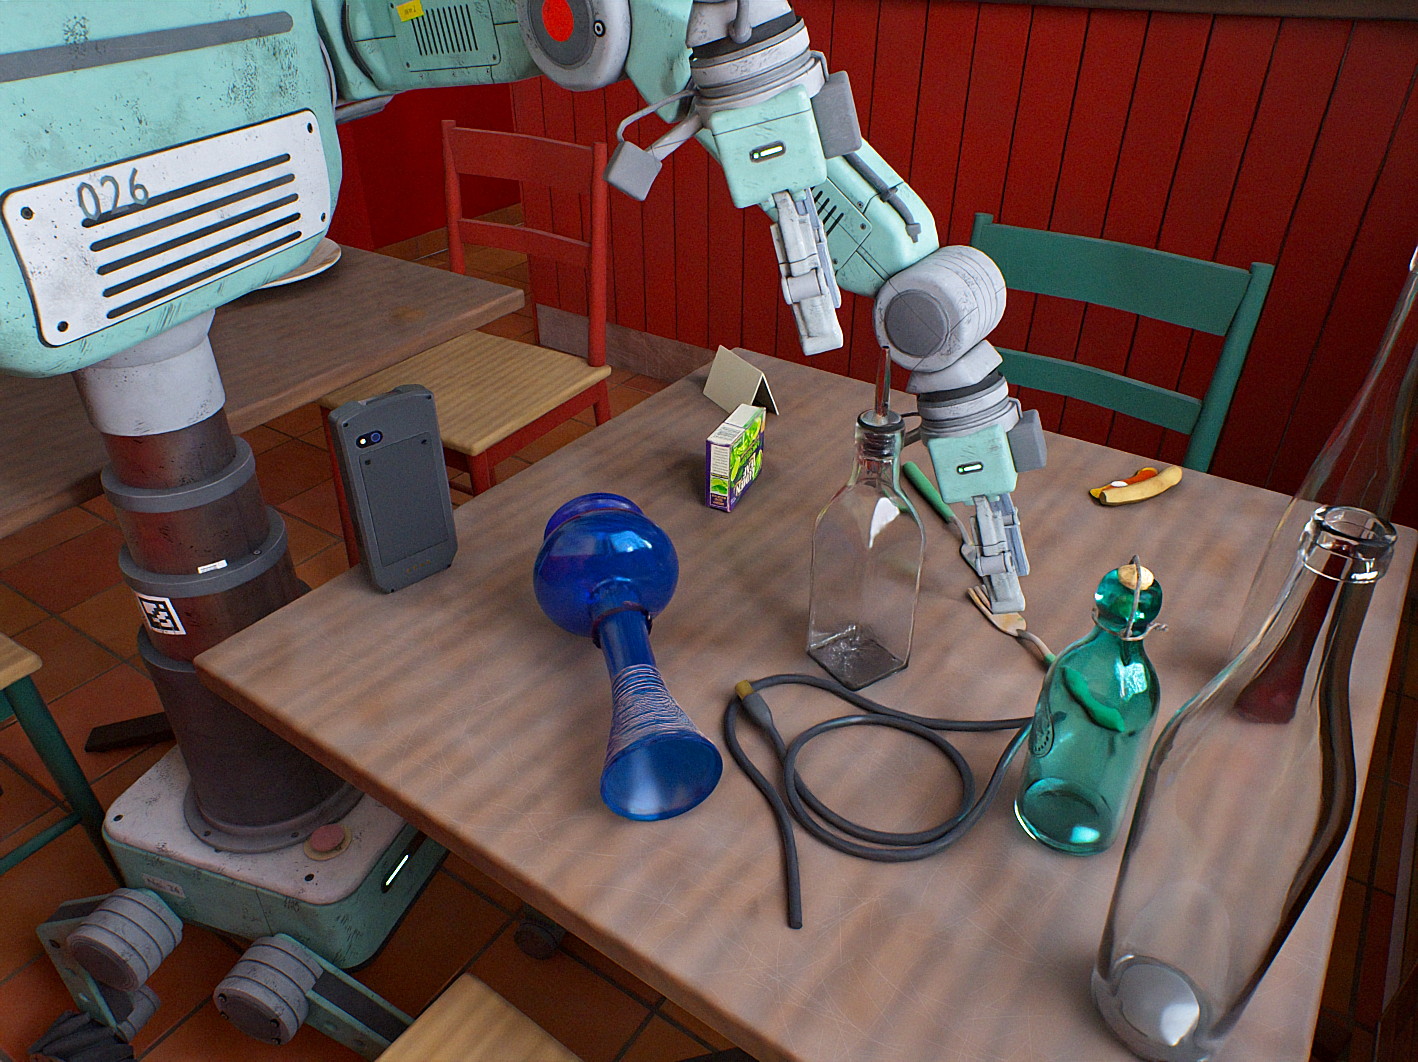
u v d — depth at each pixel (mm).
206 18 726
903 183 698
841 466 1019
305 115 832
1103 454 1040
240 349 1270
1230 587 845
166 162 711
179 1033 1302
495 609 820
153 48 688
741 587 845
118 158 678
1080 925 574
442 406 1786
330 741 695
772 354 2699
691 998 545
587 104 2673
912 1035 519
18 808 1615
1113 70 1943
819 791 656
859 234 680
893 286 674
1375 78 1730
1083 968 551
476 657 769
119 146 677
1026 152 2098
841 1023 525
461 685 743
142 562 903
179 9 704
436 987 1352
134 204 692
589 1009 1325
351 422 747
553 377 1891
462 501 2400
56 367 687
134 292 710
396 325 1339
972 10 2036
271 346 1278
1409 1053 1155
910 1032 521
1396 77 1714
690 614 814
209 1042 1292
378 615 813
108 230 677
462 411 1770
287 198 827
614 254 2854
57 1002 1339
